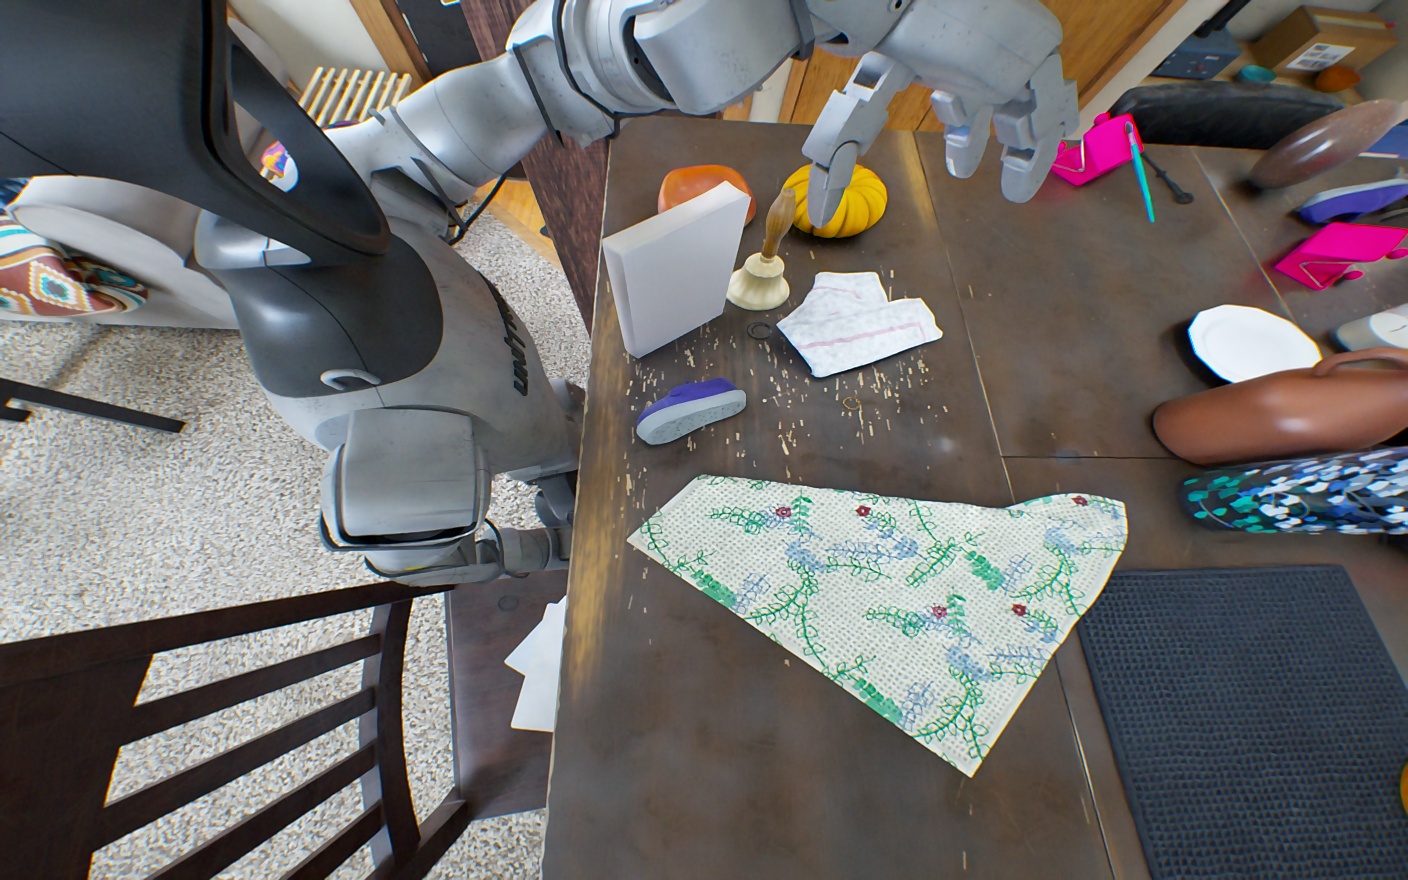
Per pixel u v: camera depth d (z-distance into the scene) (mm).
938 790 364
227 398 1370
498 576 407
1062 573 430
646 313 412
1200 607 429
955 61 193
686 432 452
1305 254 578
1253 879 353
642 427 419
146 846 983
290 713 1087
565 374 1472
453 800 570
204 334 1444
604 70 217
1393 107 542
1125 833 361
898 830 352
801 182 531
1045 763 375
